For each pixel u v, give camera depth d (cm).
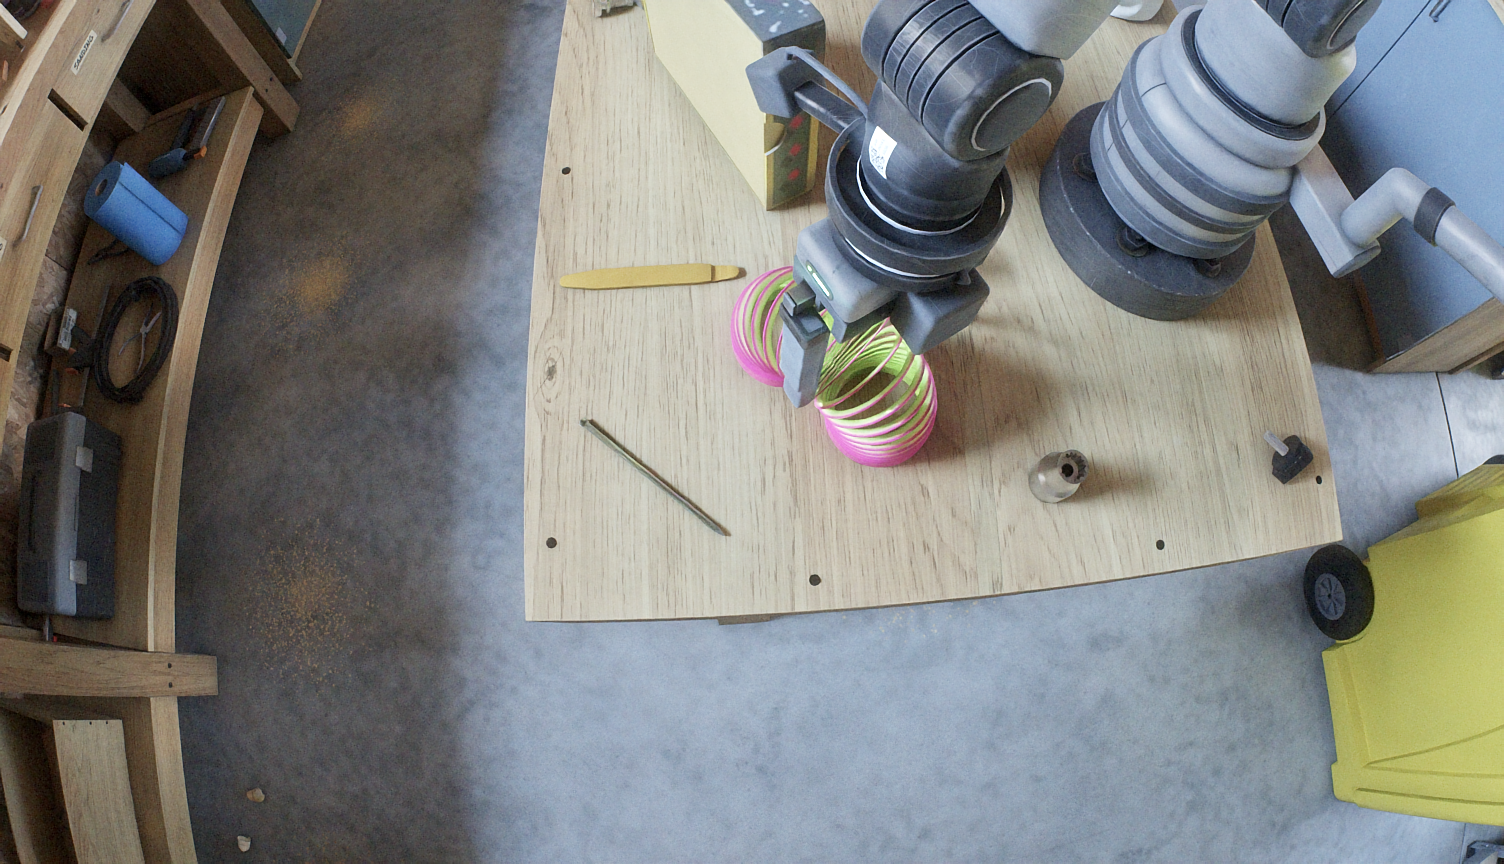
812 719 121.9
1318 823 112.2
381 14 166.9
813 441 47.7
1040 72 17.6
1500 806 62.2
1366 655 108.0
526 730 121.0
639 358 49.2
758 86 28.8
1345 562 110.8
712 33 41.0
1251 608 125.3
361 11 167.9
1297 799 114.1
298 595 126.4
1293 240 147.2
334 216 148.6
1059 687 122.7
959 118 18.2
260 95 139.2
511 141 152.4
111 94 119.5
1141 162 40.3
